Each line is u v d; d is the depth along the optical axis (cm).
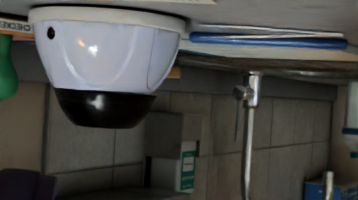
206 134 160.8
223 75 163.7
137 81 50.0
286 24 53.1
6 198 12.2
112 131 126.3
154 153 135.5
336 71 130.1
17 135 104.9
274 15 47.8
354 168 248.7
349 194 231.0
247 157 157.6
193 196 156.9
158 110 140.5
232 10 46.4
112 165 127.0
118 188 128.3
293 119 214.4
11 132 103.7
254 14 47.9
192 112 153.9
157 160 135.7
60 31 48.5
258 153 190.4
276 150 202.8
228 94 170.4
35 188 12.5
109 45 48.1
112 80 49.4
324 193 149.2
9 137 103.3
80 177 118.5
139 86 50.5
